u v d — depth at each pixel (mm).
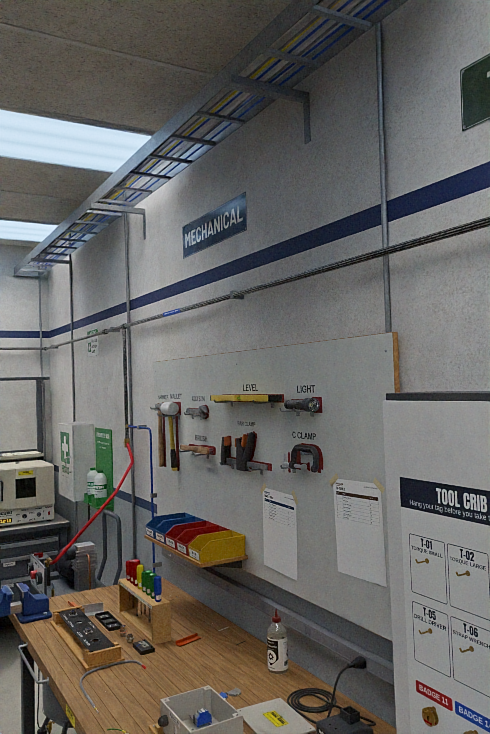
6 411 5210
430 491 1449
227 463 2525
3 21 2113
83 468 4278
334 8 2002
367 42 1871
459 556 1380
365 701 1920
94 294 4257
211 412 2694
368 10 1758
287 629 2281
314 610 2137
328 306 2046
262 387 2332
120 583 2714
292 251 2219
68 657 2314
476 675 1348
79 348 4594
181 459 2970
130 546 3707
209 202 2768
